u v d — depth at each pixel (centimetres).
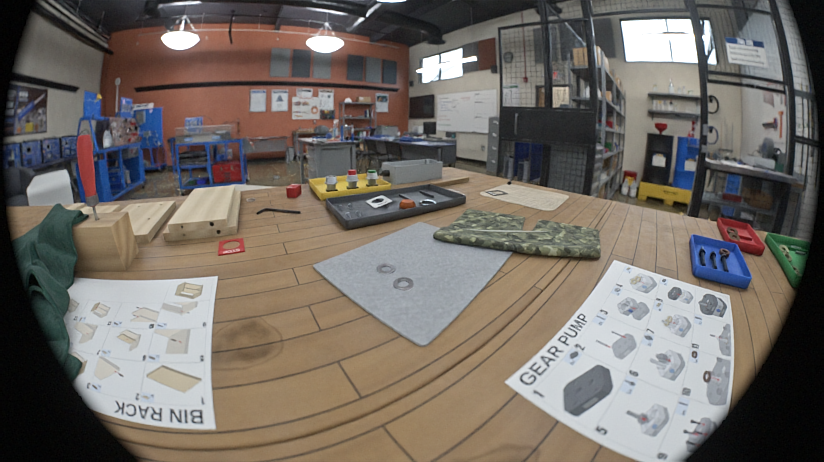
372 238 39.6
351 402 11.3
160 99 444.7
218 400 7.8
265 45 619.3
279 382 11.7
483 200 60.9
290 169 559.3
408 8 592.3
